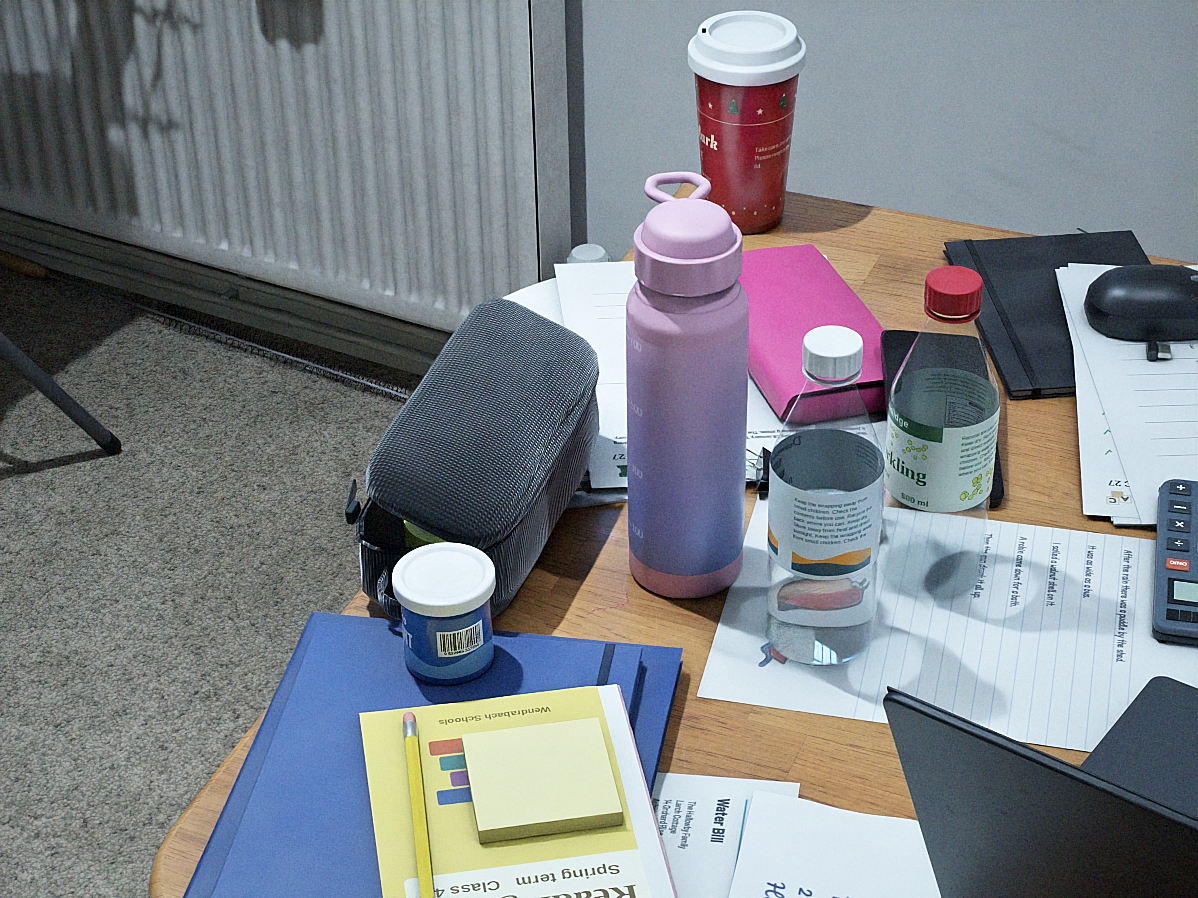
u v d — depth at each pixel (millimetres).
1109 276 1639
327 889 1189
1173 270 1639
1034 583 1434
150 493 2629
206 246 2745
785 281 1675
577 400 1461
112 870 2135
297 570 2506
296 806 1240
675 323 1314
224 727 2297
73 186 2804
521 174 2456
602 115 2509
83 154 2777
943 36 2260
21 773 2246
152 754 2265
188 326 2928
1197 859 944
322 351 2874
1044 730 1321
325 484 2638
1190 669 1364
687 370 1328
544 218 2488
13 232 3054
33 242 3018
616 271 1746
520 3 2341
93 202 2813
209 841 1238
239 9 2535
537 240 2503
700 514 1387
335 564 2514
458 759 1261
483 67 2407
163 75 2635
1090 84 2211
